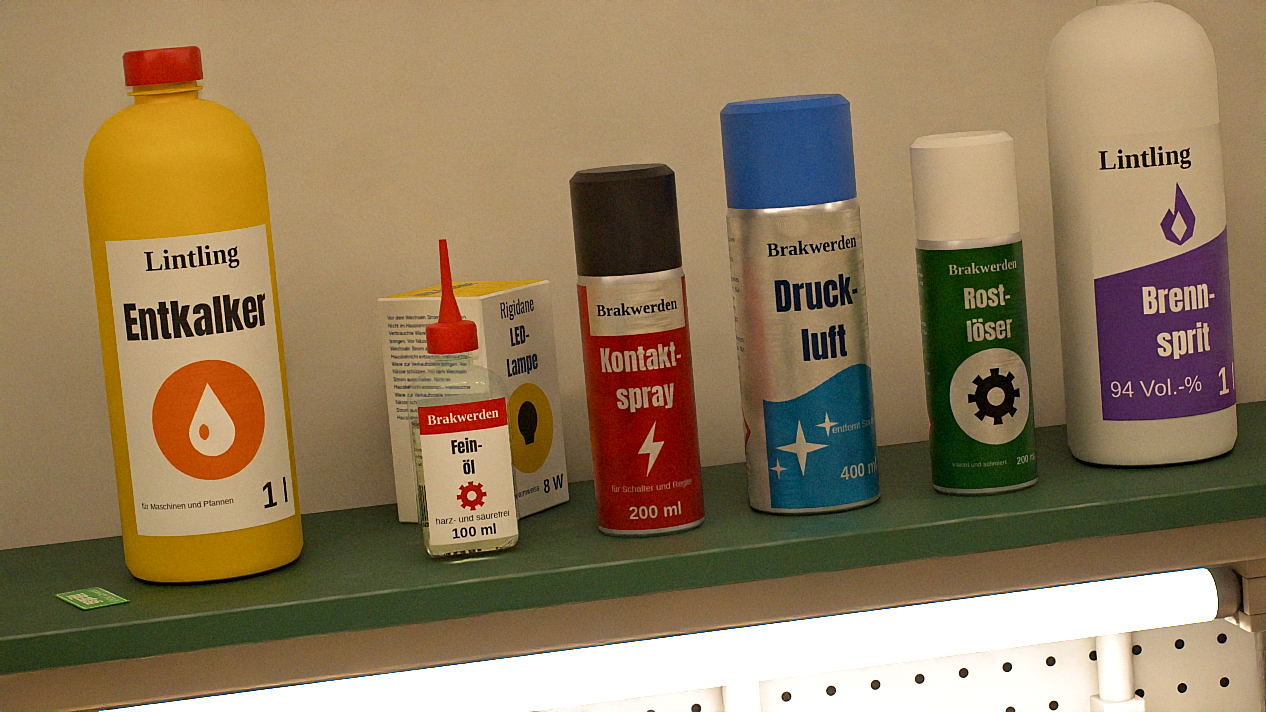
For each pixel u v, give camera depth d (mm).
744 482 1467
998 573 1393
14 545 1481
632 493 1342
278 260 1490
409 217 1501
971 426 1370
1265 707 1552
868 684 1527
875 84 1540
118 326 1313
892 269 1554
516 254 1514
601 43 1509
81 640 1254
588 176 1330
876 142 1544
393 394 1424
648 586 1300
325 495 1509
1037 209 1566
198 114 1310
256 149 1328
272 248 1342
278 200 1486
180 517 1315
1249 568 1429
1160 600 1426
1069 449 1481
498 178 1507
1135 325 1395
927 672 1532
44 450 1479
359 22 1484
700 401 1542
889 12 1537
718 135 1527
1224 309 1412
